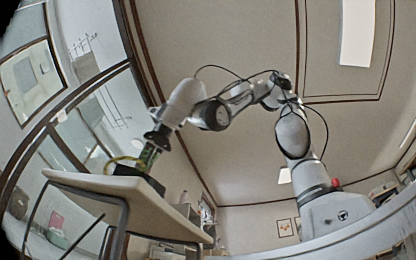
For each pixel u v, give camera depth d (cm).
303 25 136.0
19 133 48.9
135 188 24.7
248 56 164.2
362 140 264.4
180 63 165.9
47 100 104.1
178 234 50.3
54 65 106.6
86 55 107.2
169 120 41.3
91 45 126.3
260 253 19.4
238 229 366.2
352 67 164.3
